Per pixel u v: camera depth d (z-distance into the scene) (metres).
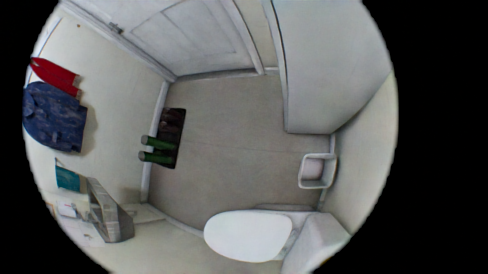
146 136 1.196
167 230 0.895
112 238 0.411
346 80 0.242
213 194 1.098
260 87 1.200
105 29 0.816
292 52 0.247
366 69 0.154
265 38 0.804
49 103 0.439
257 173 1.002
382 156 0.118
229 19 0.779
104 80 1.007
